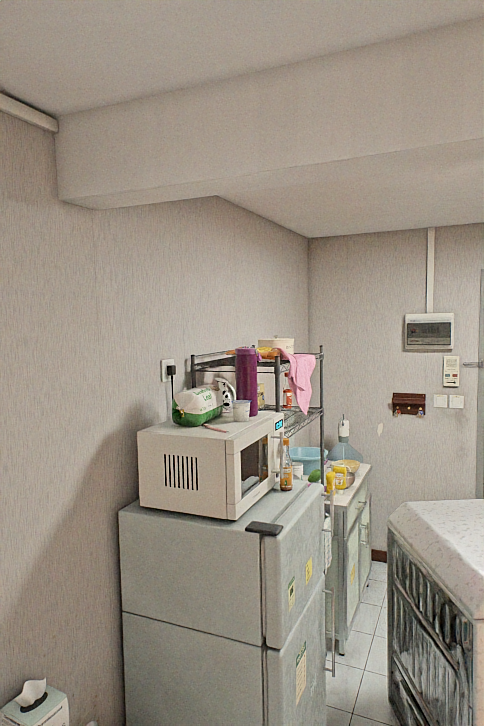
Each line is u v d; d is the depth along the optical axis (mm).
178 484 1581
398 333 3503
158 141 1292
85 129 1377
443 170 2024
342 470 2757
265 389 2960
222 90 1210
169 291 1978
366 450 3671
